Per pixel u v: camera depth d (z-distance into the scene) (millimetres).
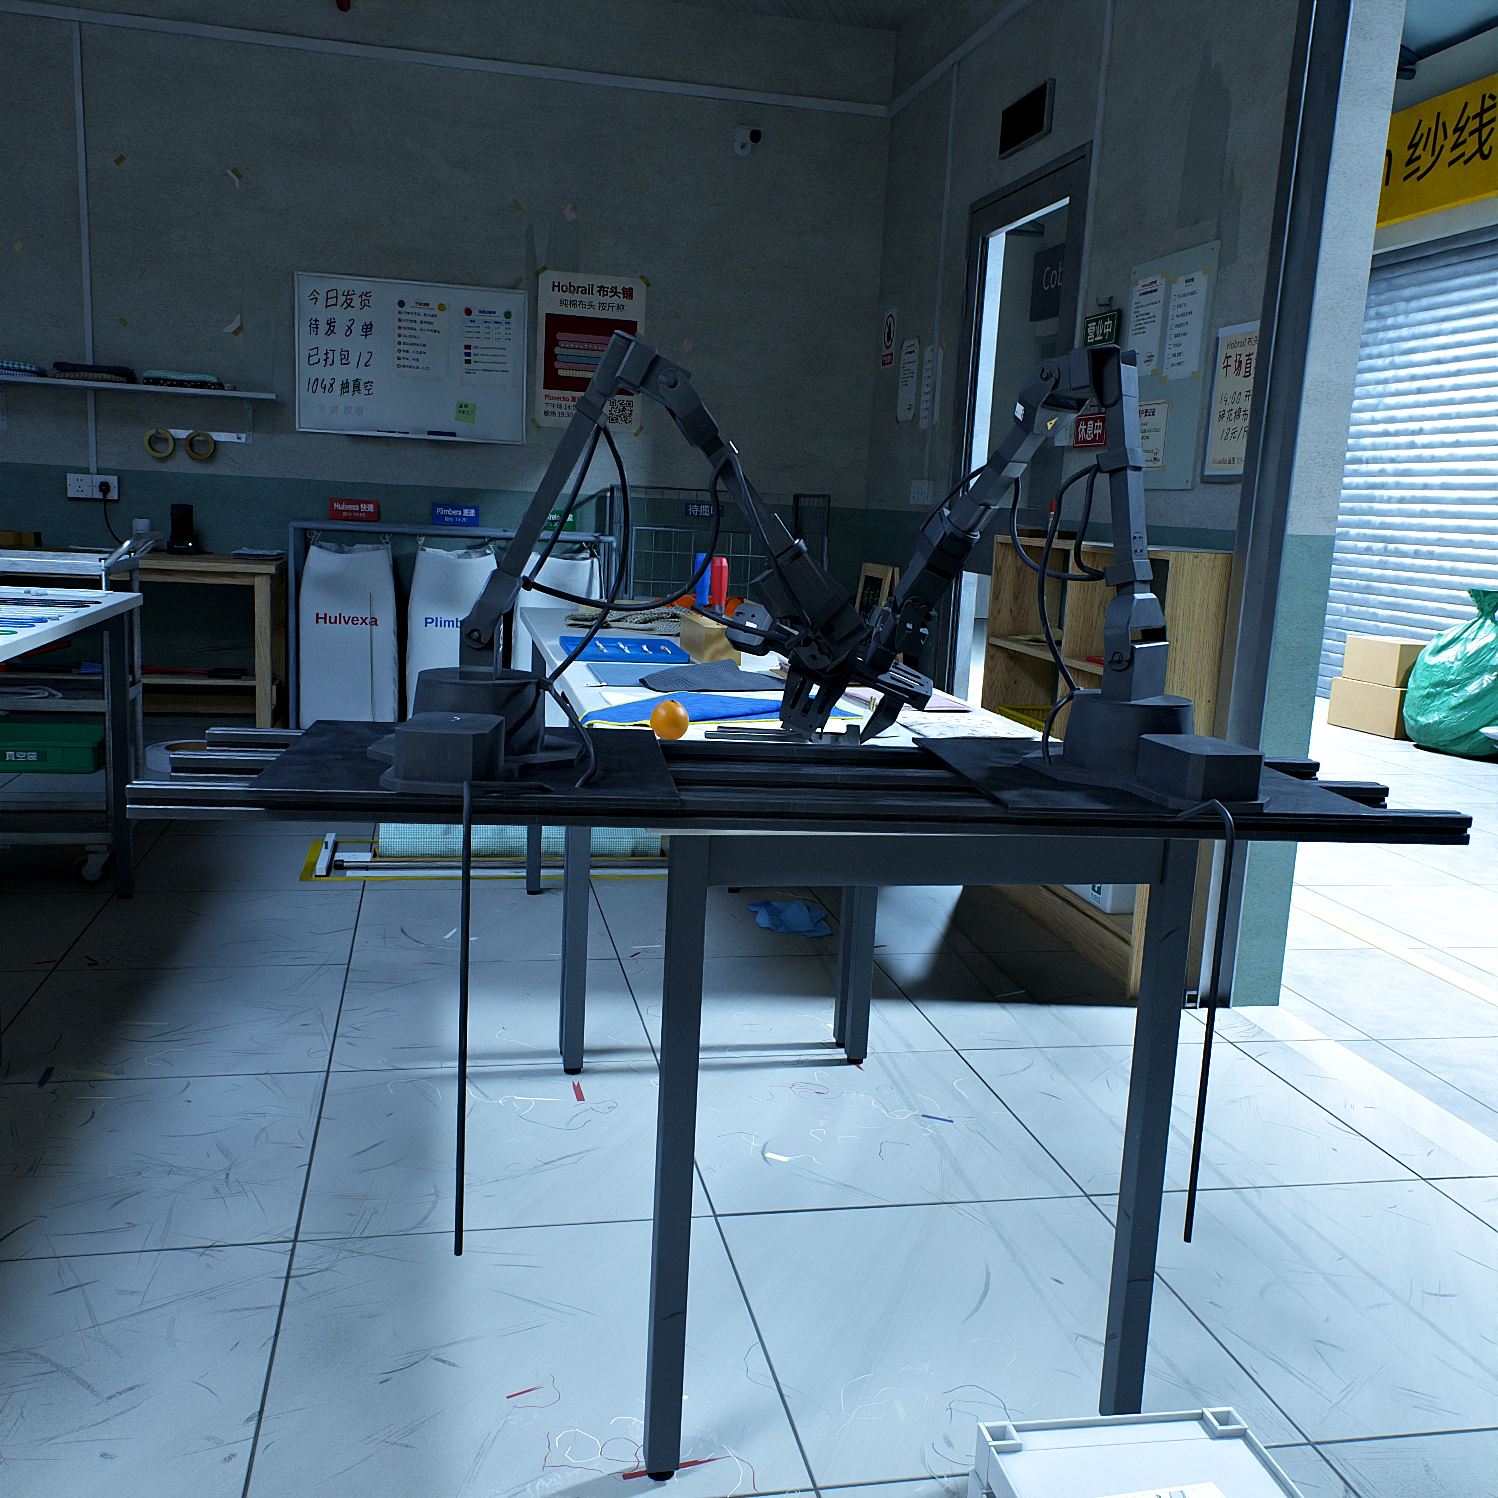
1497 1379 1867
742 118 5638
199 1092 2508
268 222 5359
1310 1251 2162
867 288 5857
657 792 1319
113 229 5259
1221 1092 2738
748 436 5866
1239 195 3235
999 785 1437
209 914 3511
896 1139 2457
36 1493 1527
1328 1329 1957
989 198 4694
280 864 3989
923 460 5303
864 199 5791
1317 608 3087
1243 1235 2198
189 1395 1694
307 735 1516
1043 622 1554
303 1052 2700
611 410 5734
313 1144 2337
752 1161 2348
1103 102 3892
